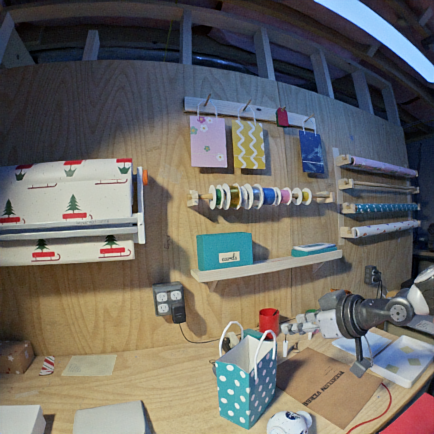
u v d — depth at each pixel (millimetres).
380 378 438
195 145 739
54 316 613
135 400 455
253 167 814
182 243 769
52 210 500
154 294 681
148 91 718
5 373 437
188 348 727
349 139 1065
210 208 802
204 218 795
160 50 1158
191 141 734
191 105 756
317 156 924
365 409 358
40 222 488
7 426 232
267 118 864
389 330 1171
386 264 1194
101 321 670
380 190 1162
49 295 610
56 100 605
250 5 786
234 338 676
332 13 791
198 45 1103
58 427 316
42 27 754
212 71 800
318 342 693
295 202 851
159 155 739
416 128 2267
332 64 1172
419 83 1371
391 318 216
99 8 666
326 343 678
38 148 593
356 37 955
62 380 483
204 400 468
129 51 1102
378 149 1166
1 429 219
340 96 1709
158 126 735
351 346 620
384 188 1179
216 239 695
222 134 772
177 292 696
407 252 1301
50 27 798
